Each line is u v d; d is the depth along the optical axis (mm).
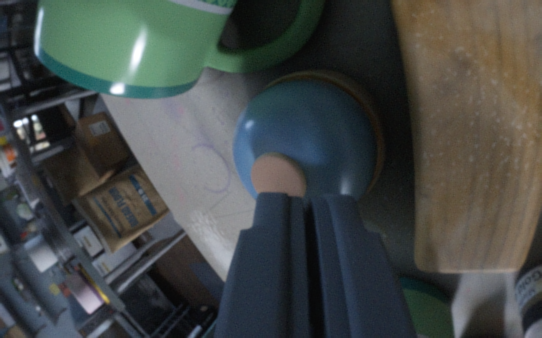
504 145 54
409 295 119
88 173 1456
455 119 59
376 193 126
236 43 129
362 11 93
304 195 96
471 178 63
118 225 1148
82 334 1861
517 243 60
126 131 223
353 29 98
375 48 97
